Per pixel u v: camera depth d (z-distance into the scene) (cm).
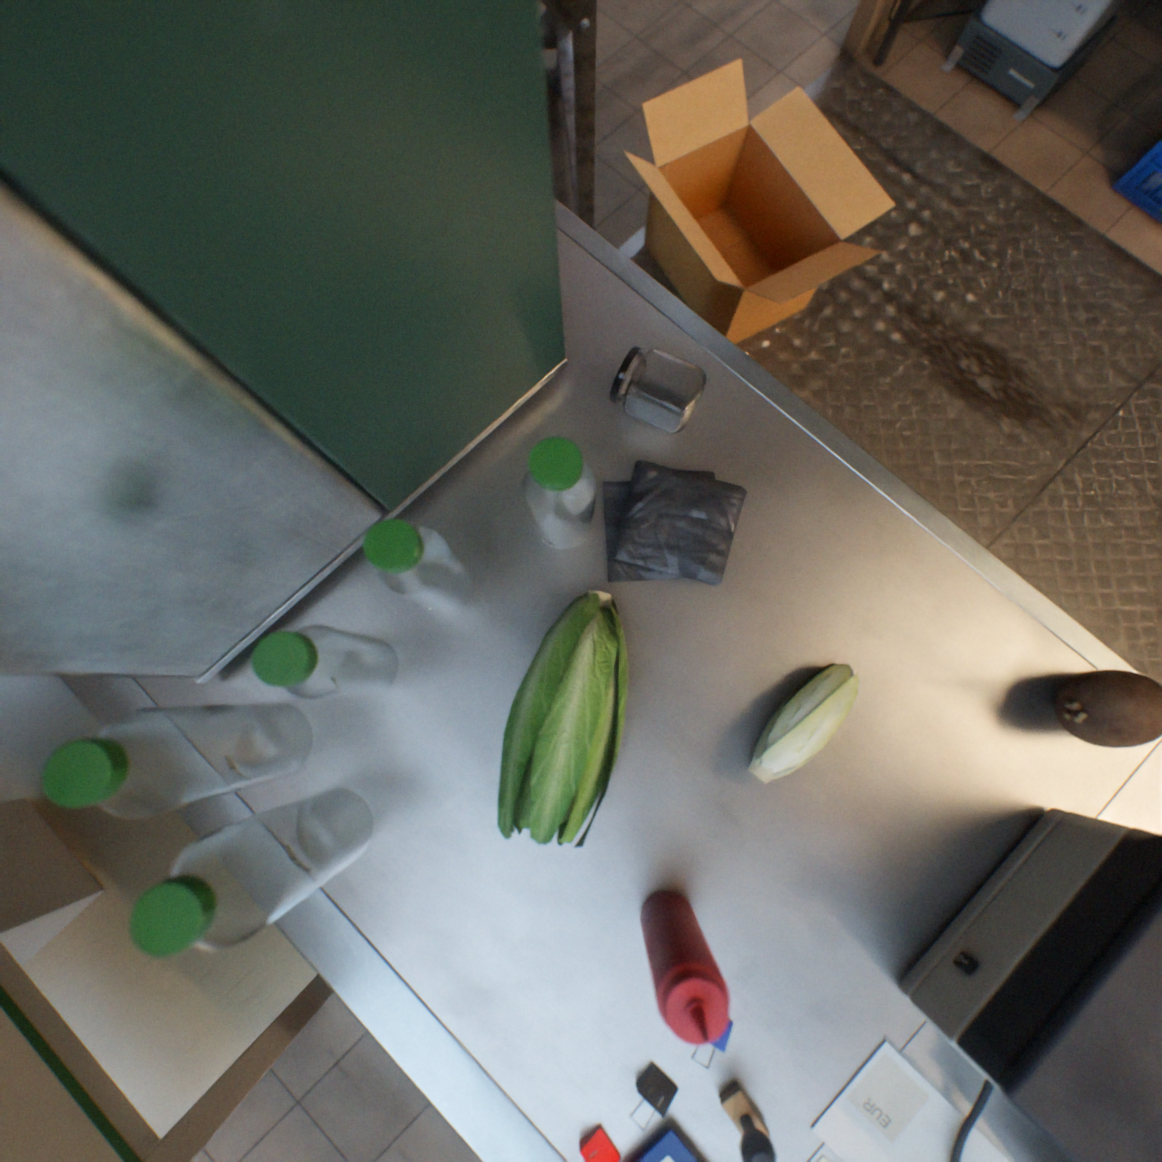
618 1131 55.9
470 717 63.4
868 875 60.0
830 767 62.1
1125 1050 42.4
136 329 29.6
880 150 176.7
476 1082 56.8
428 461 61.7
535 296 53.4
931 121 178.5
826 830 60.9
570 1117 56.2
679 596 65.7
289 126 27.7
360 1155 128.5
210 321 32.1
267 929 116.2
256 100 26.0
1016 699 63.2
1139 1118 41.6
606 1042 57.4
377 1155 128.5
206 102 24.7
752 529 67.1
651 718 63.2
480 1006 58.0
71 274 25.7
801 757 57.9
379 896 60.0
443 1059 57.2
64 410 29.9
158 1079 111.4
